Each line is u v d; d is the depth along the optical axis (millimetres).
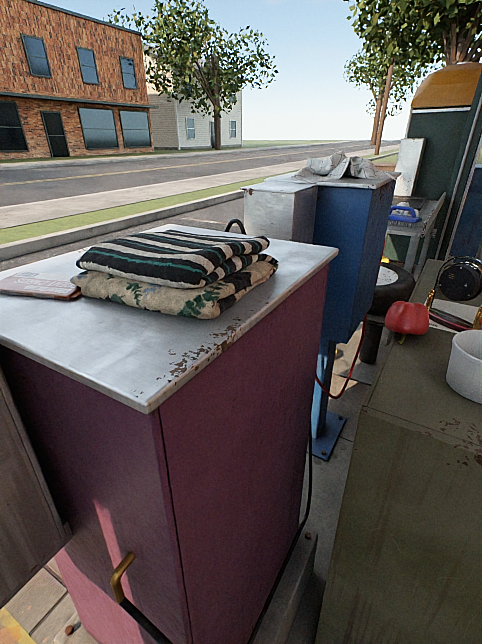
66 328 372
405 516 598
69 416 383
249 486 554
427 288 997
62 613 1056
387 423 540
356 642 832
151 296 392
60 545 553
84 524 518
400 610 704
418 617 685
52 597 1091
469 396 579
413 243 1844
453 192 2461
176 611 461
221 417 408
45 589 1110
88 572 620
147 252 423
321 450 1559
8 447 417
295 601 958
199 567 460
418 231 1831
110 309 412
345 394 1909
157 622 525
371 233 1091
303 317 582
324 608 845
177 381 296
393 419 543
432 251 2694
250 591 717
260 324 438
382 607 730
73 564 654
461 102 2489
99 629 768
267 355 484
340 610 813
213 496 443
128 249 435
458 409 562
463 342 630
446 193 2753
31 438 481
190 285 372
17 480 438
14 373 414
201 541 445
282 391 582
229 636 662
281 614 883
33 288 451
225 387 398
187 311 373
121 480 381
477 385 561
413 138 2607
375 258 1263
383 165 3739
